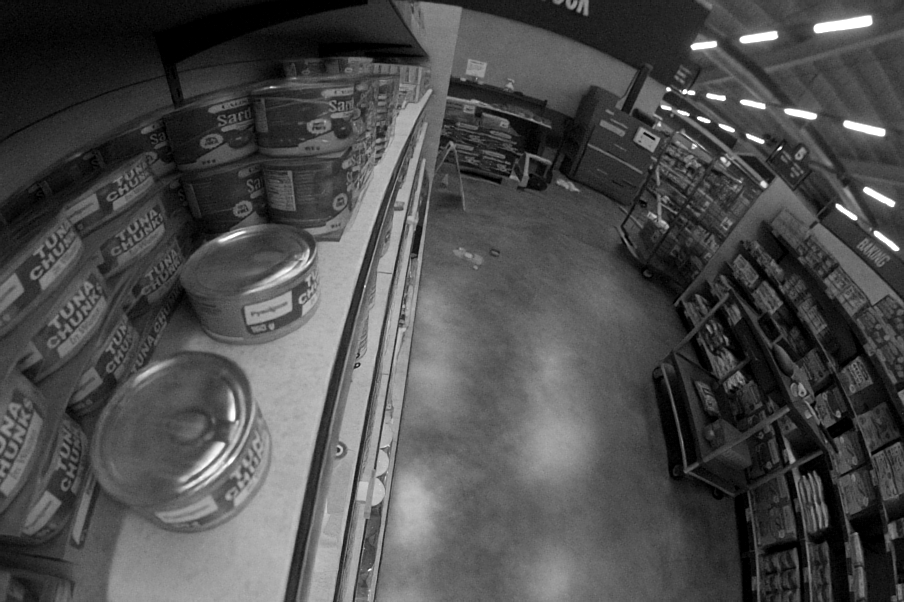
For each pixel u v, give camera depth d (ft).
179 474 0.484
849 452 1.534
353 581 2.858
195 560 0.597
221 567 0.597
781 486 3.513
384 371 3.094
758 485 3.740
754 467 4.169
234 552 0.600
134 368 0.603
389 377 3.090
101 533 0.601
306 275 0.549
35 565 0.591
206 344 0.652
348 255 0.694
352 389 1.852
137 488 0.481
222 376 0.505
